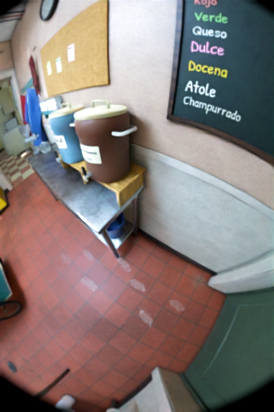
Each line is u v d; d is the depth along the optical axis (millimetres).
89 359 460
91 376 319
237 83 215
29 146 2896
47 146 1160
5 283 585
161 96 395
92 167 529
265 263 451
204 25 123
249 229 509
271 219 392
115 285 1008
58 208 1573
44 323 616
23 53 463
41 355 343
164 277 1073
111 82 448
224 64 196
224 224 606
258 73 152
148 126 524
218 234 681
